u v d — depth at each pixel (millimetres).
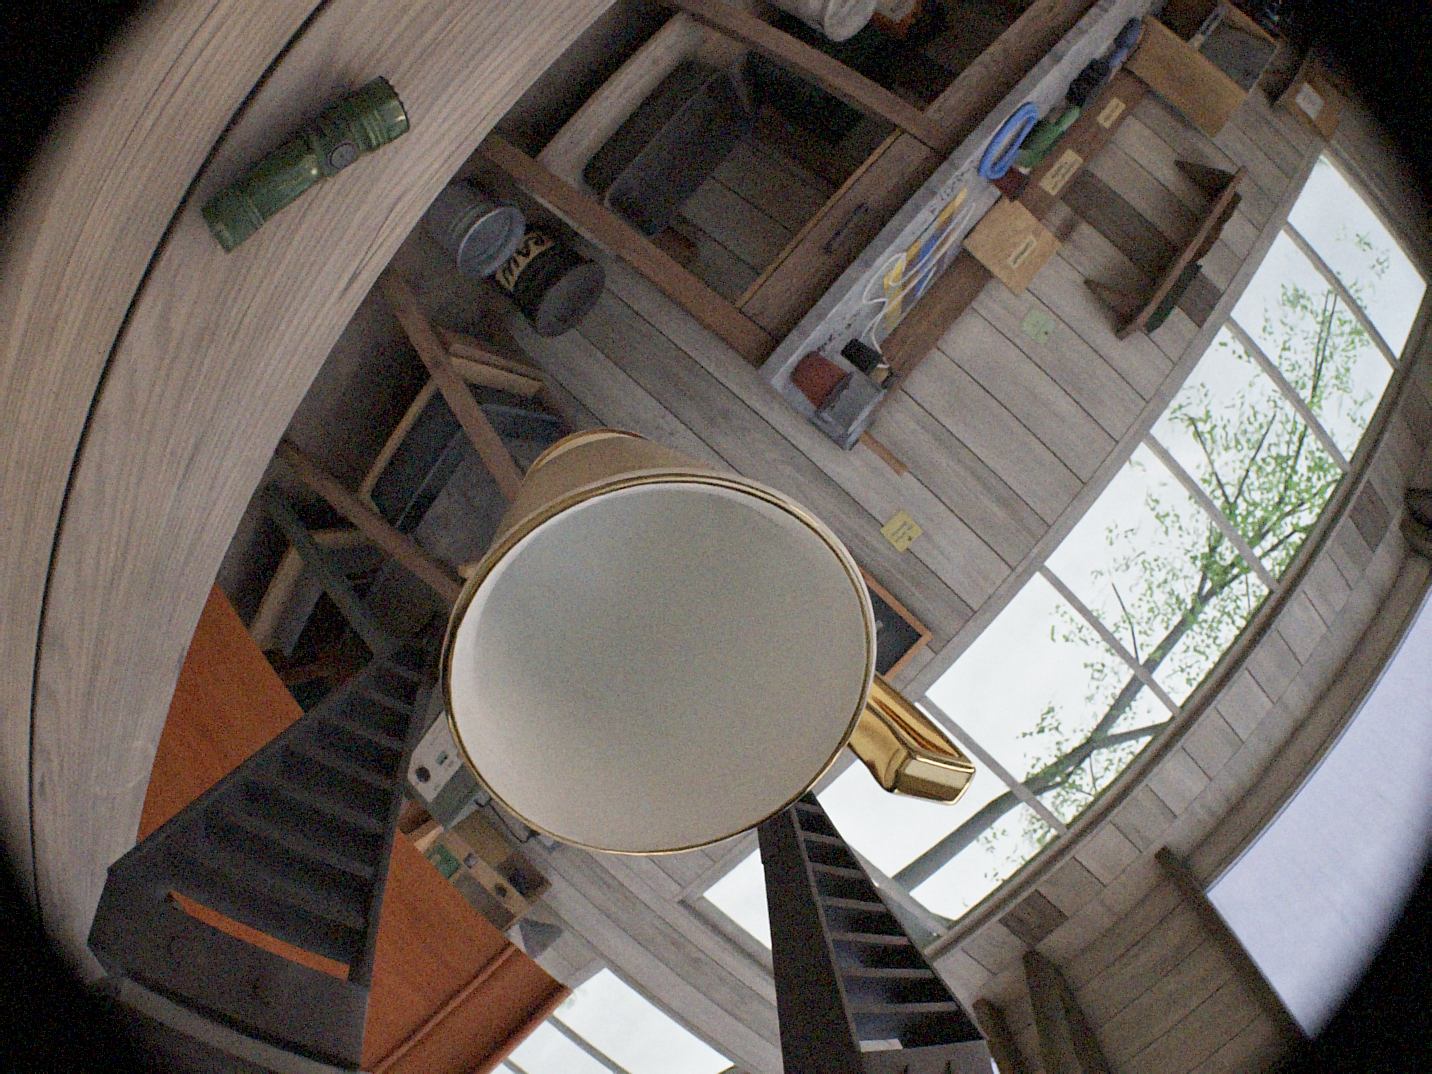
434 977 775
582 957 1975
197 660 876
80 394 206
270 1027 56
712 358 1789
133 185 169
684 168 1562
